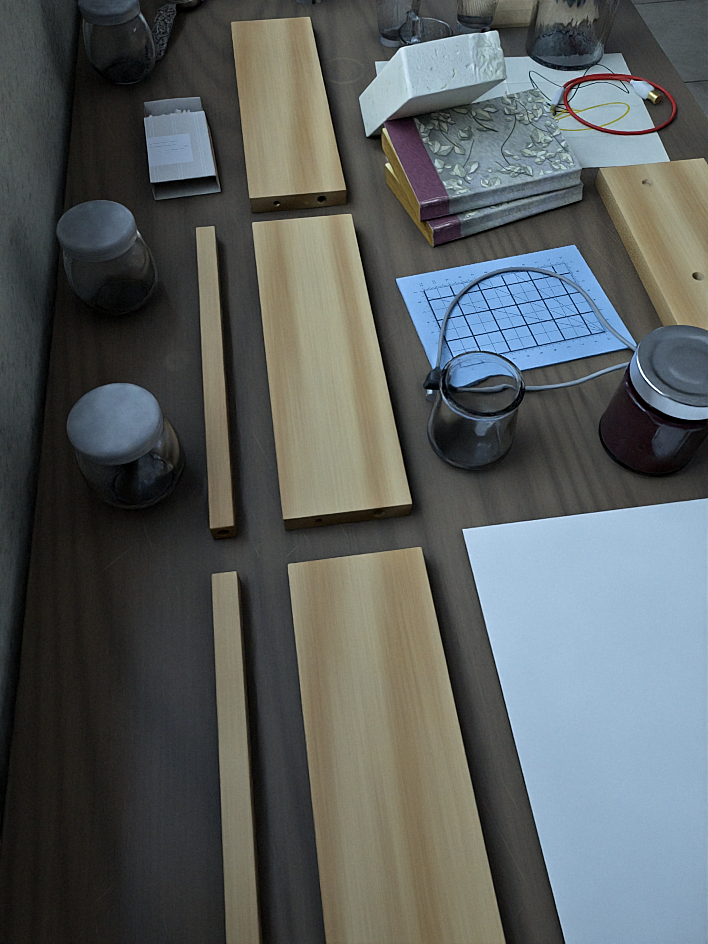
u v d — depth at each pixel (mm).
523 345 634
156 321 649
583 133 797
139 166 762
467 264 690
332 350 609
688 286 651
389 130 709
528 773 451
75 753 458
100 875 423
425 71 625
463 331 642
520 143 714
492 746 462
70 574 521
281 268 660
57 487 559
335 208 730
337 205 732
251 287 672
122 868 425
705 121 809
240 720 452
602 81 848
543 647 493
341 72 855
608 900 416
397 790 431
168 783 449
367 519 544
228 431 567
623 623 502
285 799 445
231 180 752
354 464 550
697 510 549
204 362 601
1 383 542
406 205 723
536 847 432
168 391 608
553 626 500
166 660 489
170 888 420
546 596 512
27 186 659
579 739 462
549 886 422
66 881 422
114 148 777
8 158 618
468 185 689
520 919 414
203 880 422
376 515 542
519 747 459
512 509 552
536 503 555
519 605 508
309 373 596
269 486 561
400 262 691
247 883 406
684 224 694
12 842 432
